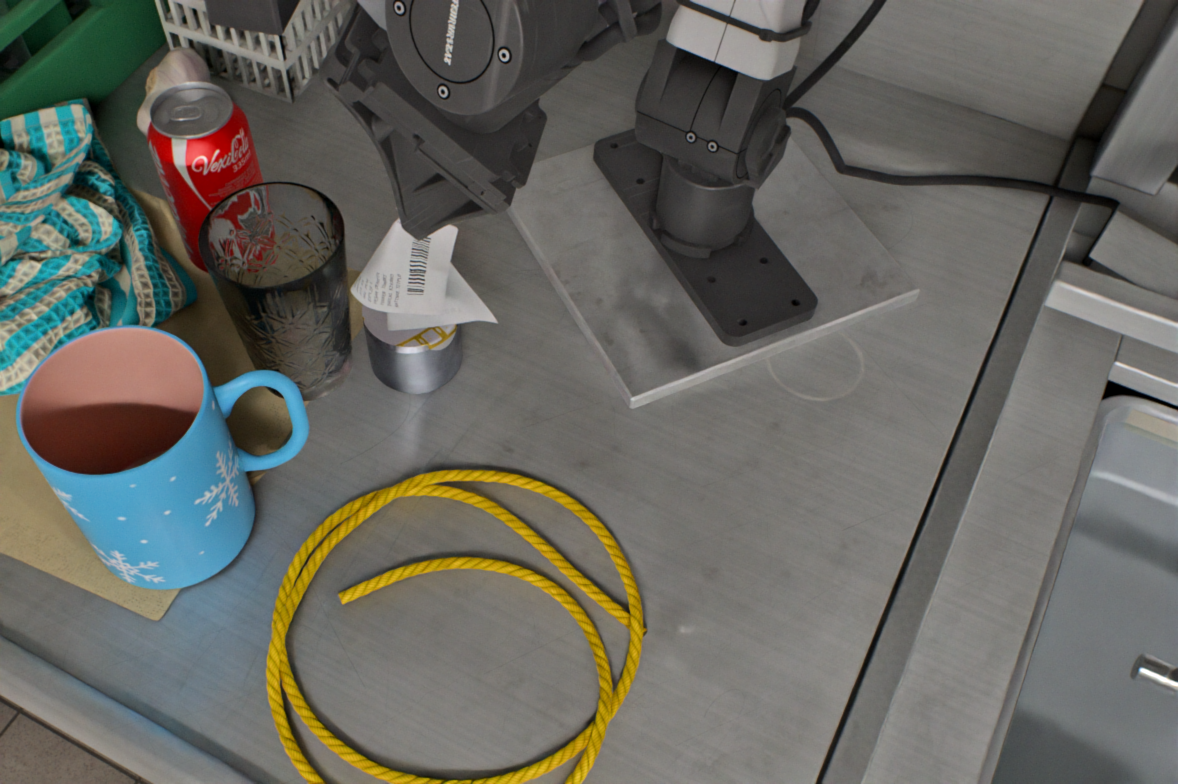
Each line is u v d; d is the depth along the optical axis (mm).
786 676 615
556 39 385
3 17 754
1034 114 836
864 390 717
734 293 730
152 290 729
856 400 713
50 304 691
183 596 640
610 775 586
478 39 375
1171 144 770
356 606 637
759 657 621
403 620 632
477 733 598
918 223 794
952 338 739
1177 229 843
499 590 642
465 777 586
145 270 734
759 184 685
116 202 793
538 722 601
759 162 659
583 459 689
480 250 779
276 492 676
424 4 379
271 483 679
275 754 592
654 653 622
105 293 738
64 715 593
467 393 715
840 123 847
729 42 616
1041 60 802
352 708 605
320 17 847
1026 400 800
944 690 686
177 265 764
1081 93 807
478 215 539
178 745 583
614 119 849
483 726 600
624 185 781
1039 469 769
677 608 637
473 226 791
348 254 777
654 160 794
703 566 651
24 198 746
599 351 721
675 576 647
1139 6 743
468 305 670
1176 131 761
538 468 686
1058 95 816
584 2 393
